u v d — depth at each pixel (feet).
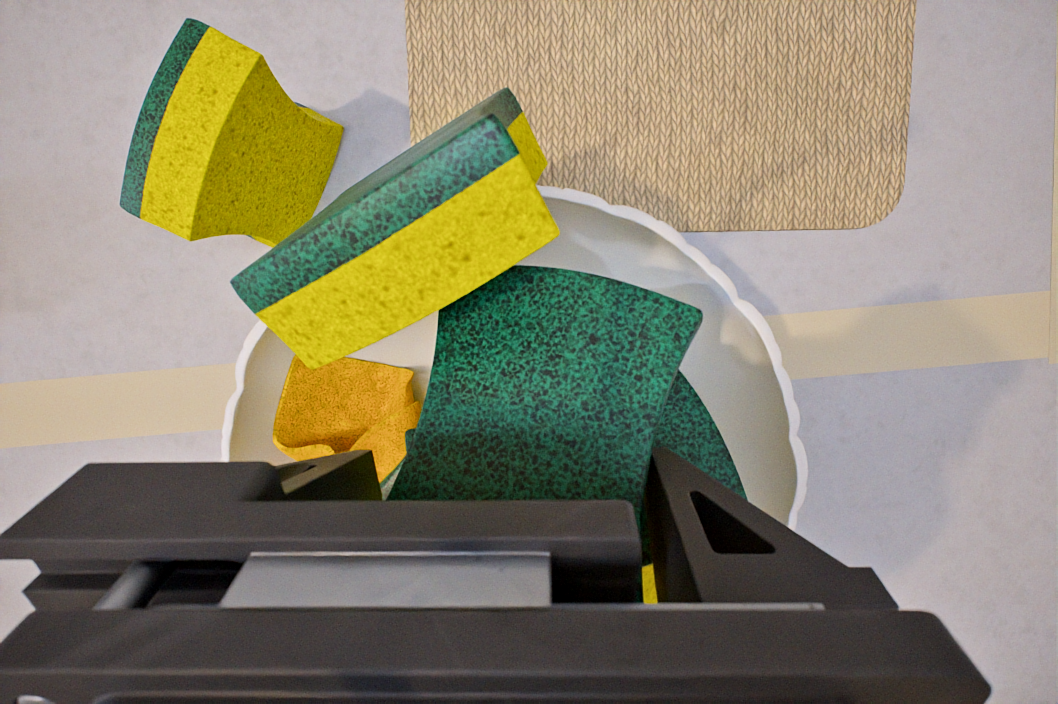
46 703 0.176
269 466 0.260
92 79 0.825
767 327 0.612
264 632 0.177
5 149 0.838
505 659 0.166
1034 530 0.909
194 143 0.553
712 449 0.448
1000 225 0.847
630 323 0.400
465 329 0.420
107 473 0.255
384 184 0.311
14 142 0.837
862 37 0.801
